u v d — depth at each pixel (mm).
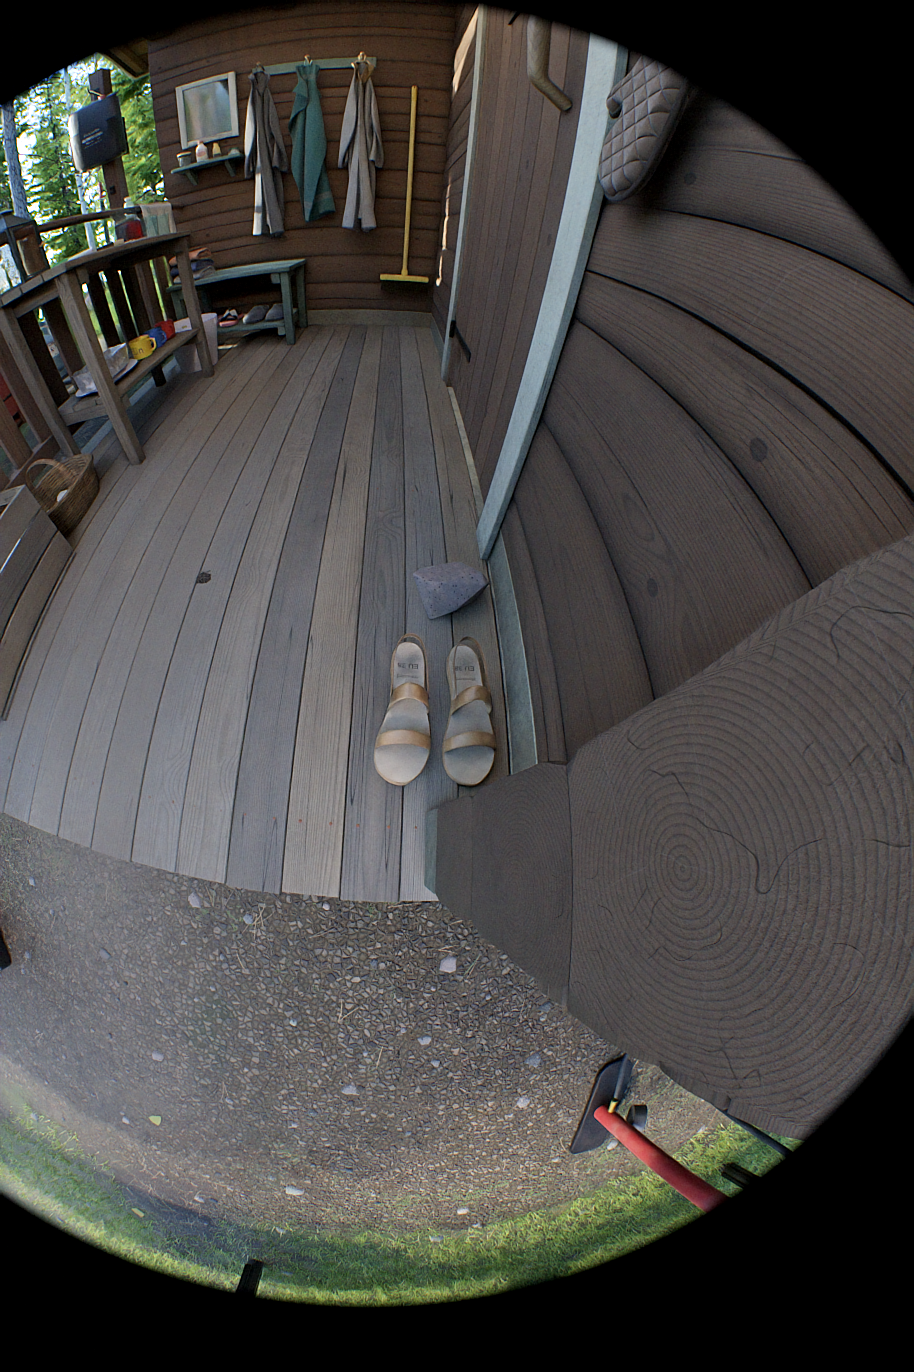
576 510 417
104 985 392
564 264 284
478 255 658
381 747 611
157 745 613
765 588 152
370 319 1722
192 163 673
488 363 720
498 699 666
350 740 664
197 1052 355
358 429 1080
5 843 490
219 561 812
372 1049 383
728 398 151
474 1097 322
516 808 223
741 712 68
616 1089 266
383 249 1310
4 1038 259
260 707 654
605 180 122
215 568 802
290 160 796
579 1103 283
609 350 286
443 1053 375
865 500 68
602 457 339
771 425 121
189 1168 192
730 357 134
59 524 820
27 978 359
